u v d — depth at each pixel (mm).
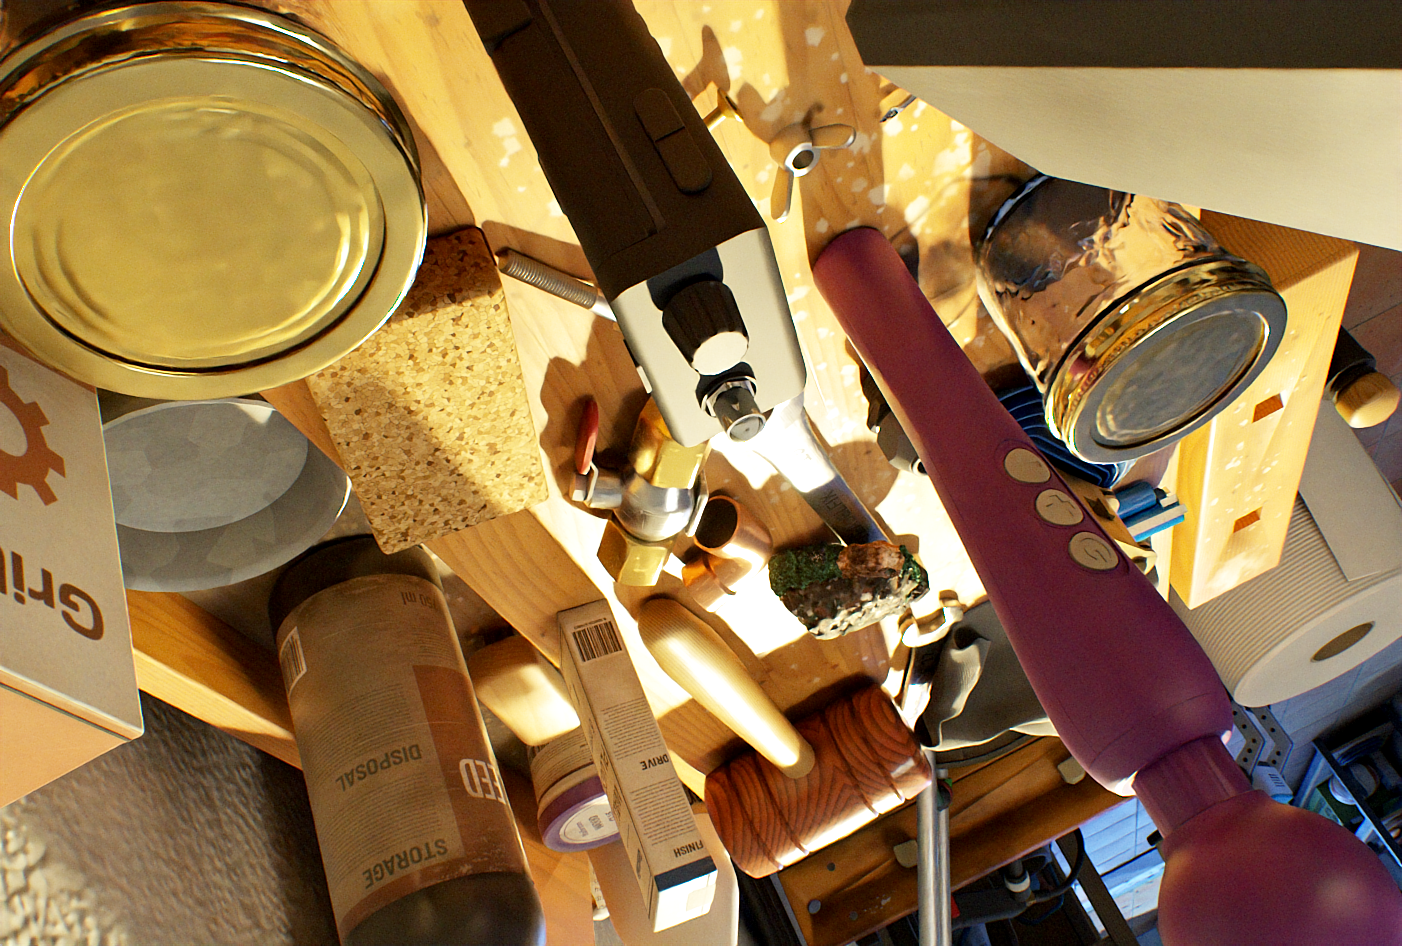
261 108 224
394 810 465
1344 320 2550
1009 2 56
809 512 579
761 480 542
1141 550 587
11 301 233
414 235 258
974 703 775
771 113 384
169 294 247
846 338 487
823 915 1704
